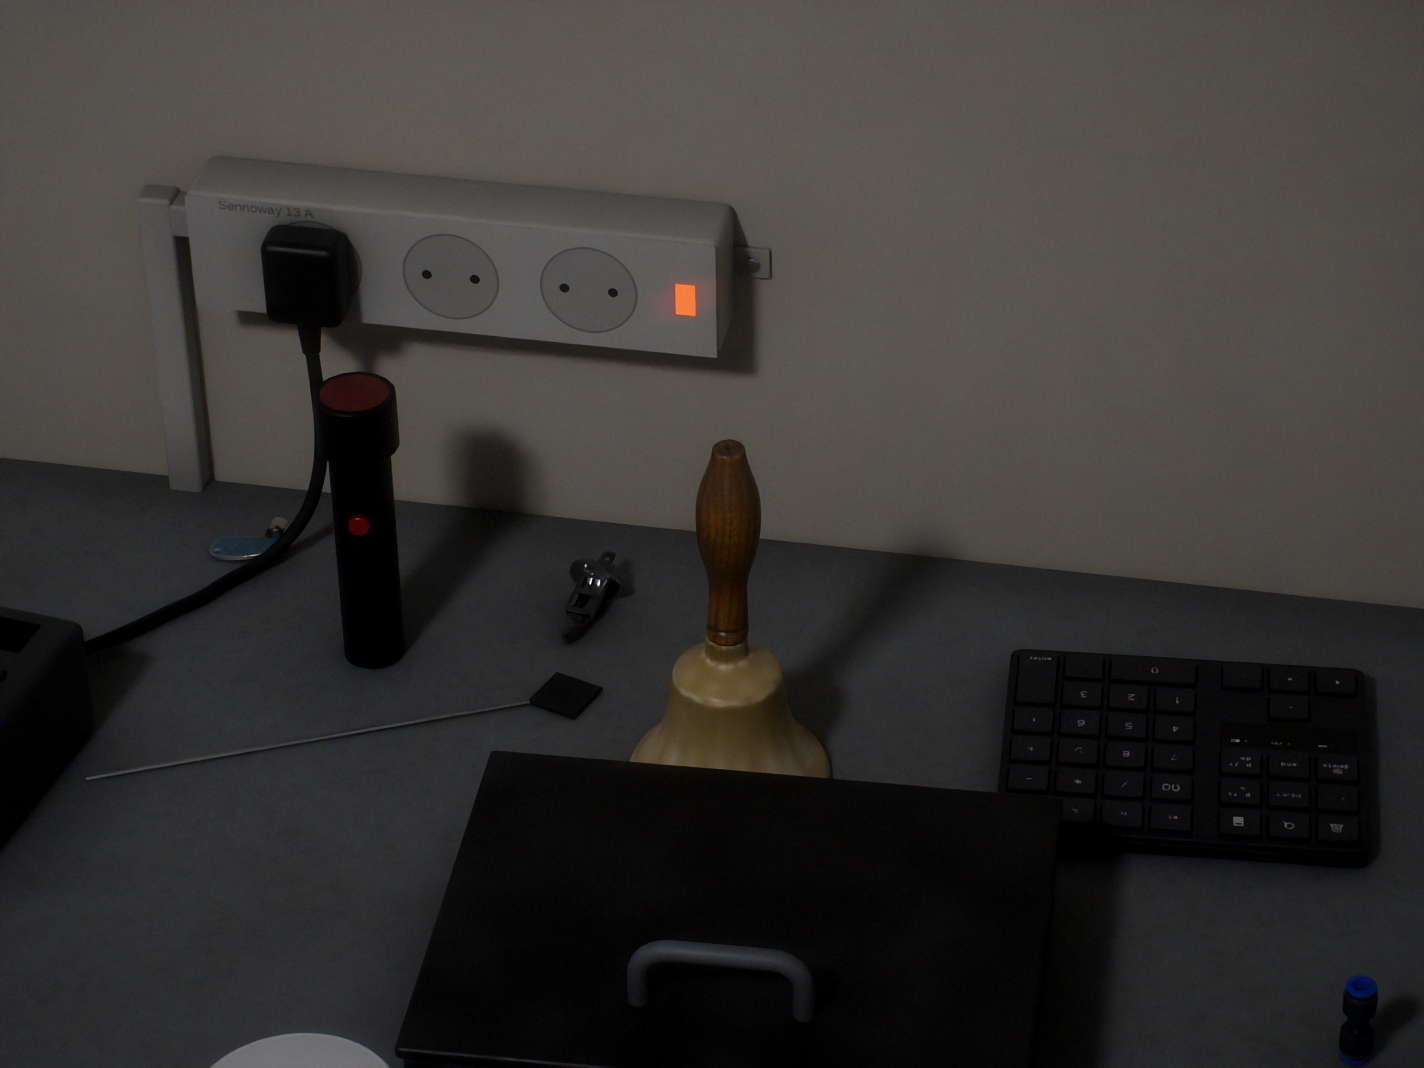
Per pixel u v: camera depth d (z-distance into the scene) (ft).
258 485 5.859
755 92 5.325
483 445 5.747
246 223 5.469
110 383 5.822
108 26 5.476
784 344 5.543
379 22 5.384
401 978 4.946
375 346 5.687
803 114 5.329
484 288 5.448
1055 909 5.038
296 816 5.214
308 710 5.403
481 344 5.648
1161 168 5.266
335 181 5.485
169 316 5.675
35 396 5.863
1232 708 5.322
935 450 5.591
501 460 5.756
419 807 5.225
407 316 5.501
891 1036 4.597
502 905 4.799
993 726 5.352
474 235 5.403
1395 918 5.017
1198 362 5.422
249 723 5.381
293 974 4.956
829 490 5.667
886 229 5.404
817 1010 4.635
